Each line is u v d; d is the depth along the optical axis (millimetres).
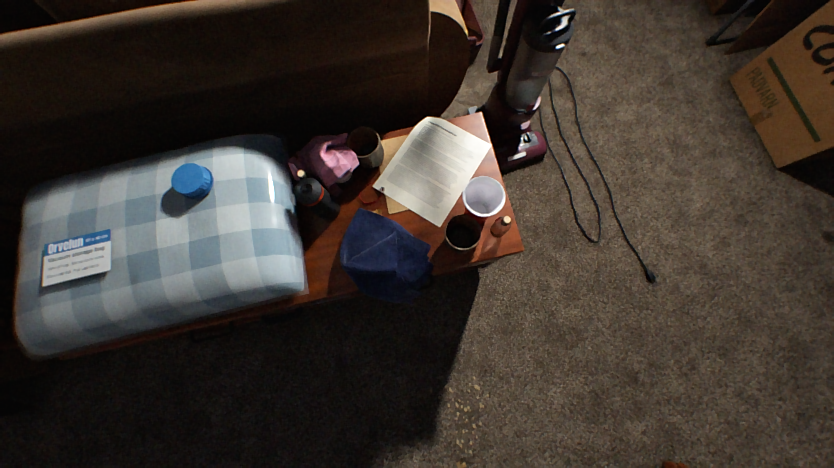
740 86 1309
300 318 1155
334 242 677
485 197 652
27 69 453
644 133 1301
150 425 1074
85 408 1090
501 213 685
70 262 505
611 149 1294
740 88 1310
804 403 1048
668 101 1341
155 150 751
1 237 1017
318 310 1154
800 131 1147
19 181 751
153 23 442
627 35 1427
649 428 1040
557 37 739
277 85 623
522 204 1238
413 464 1029
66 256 508
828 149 1093
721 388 1065
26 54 439
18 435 1078
